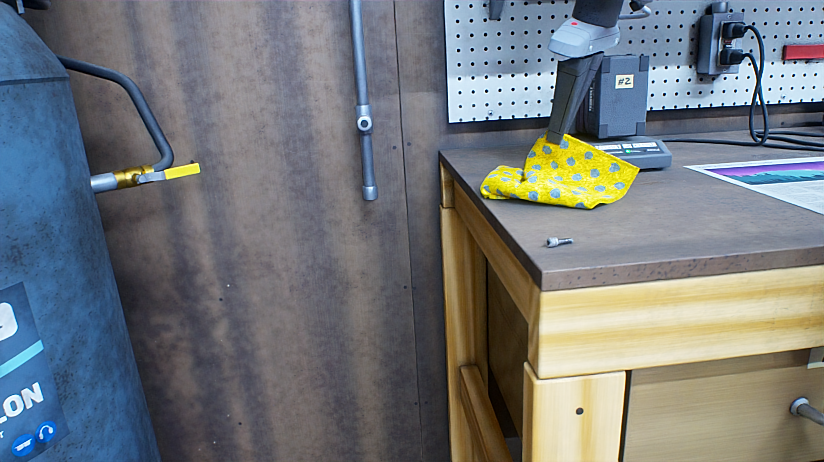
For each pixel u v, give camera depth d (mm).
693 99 1050
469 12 969
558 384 487
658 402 527
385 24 987
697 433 544
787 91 1061
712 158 845
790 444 561
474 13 970
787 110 1099
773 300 480
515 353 919
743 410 540
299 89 1010
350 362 1194
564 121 645
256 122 1022
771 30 1021
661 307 472
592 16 572
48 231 604
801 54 1029
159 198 1050
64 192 634
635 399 524
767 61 1039
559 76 609
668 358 489
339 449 1262
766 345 494
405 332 1182
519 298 613
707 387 527
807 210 562
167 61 975
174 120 1008
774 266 467
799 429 555
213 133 1021
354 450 1267
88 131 1000
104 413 688
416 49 1005
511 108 1028
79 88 976
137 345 1141
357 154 1056
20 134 566
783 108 1097
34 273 585
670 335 481
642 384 519
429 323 1180
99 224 740
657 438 541
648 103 1046
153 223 1064
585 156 667
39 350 592
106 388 696
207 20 960
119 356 740
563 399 492
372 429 1252
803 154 840
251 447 1242
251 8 960
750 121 916
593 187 667
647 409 529
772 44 1029
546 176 647
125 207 1050
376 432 1256
